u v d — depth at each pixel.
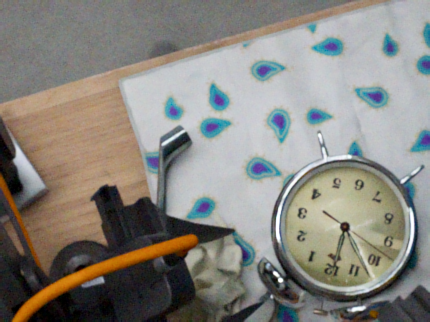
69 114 0.836
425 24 0.843
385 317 0.511
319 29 0.847
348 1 1.840
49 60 1.835
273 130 0.822
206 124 0.826
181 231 0.679
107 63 1.827
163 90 0.837
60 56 1.836
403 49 0.838
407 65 0.833
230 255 0.772
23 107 0.840
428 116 0.818
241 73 0.838
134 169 0.818
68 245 0.762
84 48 1.838
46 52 1.840
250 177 0.810
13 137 0.822
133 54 1.829
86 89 0.842
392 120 0.819
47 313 0.559
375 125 0.818
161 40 1.835
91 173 0.819
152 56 1.826
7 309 0.517
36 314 0.523
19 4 1.874
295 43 0.844
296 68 0.837
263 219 0.799
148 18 1.850
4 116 0.839
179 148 0.802
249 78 0.836
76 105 0.838
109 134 0.829
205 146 0.820
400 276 0.779
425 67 0.832
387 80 0.830
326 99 0.827
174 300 0.559
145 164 0.818
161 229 0.654
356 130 0.818
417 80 0.828
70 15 1.861
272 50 0.843
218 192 0.808
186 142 0.803
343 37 0.843
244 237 0.796
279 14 1.839
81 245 0.760
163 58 0.847
